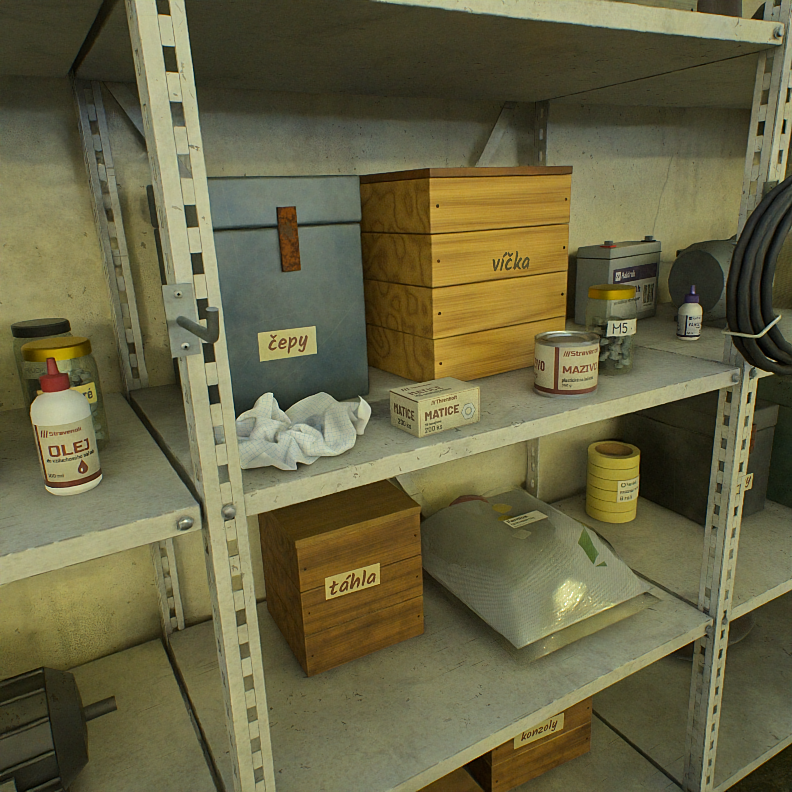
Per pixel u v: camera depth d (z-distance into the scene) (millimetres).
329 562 964
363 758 850
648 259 1339
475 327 948
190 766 851
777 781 1382
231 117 1007
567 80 1020
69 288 949
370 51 763
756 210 811
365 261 1021
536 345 875
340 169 1114
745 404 998
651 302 1378
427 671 998
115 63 781
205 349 819
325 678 993
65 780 767
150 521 579
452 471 1392
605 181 1423
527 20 660
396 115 1143
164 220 533
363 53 771
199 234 541
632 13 721
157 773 844
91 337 978
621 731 1361
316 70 858
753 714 1396
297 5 578
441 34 699
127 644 1116
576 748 1295
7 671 1029
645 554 1294
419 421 735
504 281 960
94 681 1012
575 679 971
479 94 1114
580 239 1425
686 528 1387
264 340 810
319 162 1093
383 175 934
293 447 668
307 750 866
